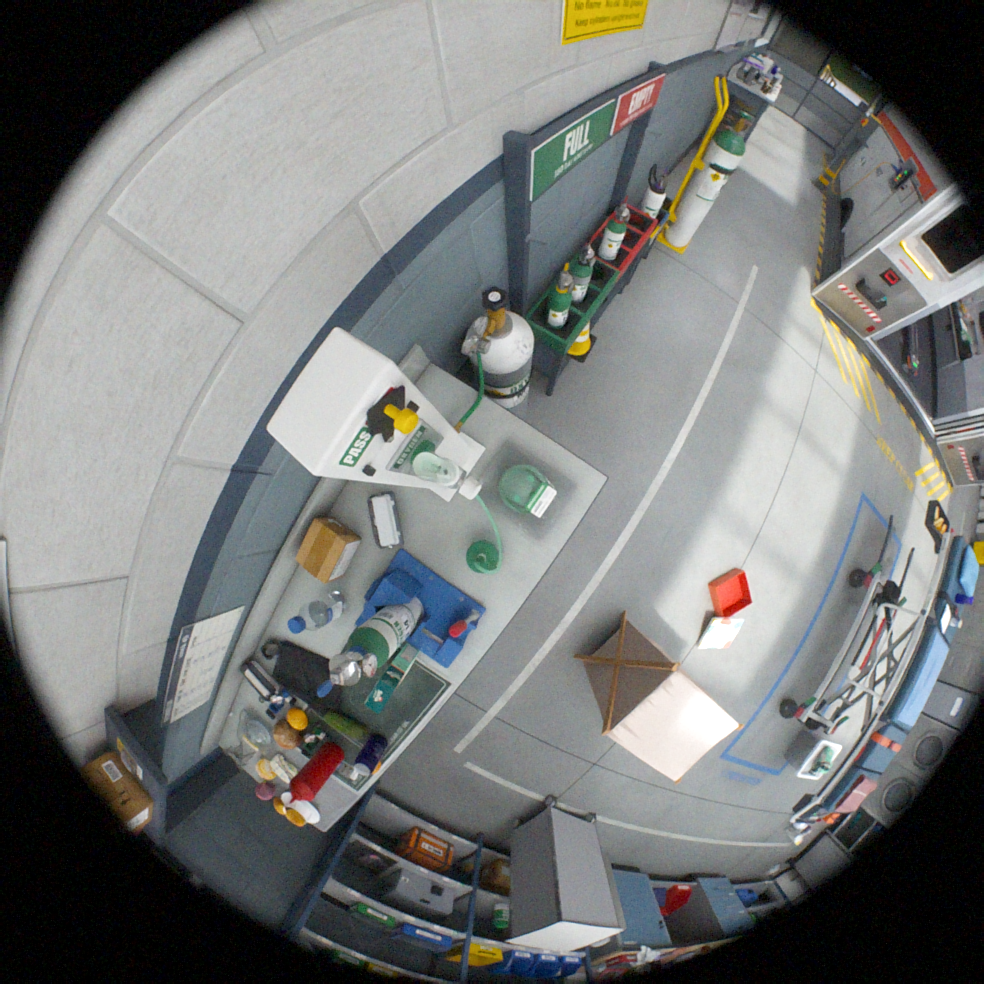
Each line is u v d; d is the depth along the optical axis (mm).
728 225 1808
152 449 251
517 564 697
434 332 741
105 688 212
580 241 1232
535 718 1454
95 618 202
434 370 758
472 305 820
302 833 928
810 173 1953
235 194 185
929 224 559
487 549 576
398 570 676
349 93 189
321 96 170
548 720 1450
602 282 1101
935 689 985
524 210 590
